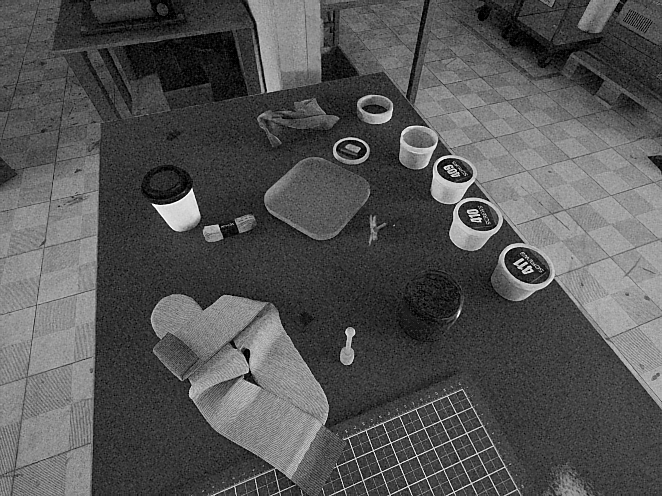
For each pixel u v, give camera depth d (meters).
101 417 0.481
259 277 0.612
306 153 0.800
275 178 0.752
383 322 0.568
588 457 0.463
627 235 1.699
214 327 0.551
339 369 0.523
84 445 1.154
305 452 0.448
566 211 1.781
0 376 1.275
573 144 2.088
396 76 2.488
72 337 1.362
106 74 2.439
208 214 0.691
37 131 2.073
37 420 1.194
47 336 1.363
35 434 1.170
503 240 0.667
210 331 0.547
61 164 1.915
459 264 0.634
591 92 2.413
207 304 0.580
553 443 0.472
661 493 0.442
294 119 0.800
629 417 0.492
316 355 0.535
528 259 0.567
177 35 1.120
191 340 0.538
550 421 0.488
